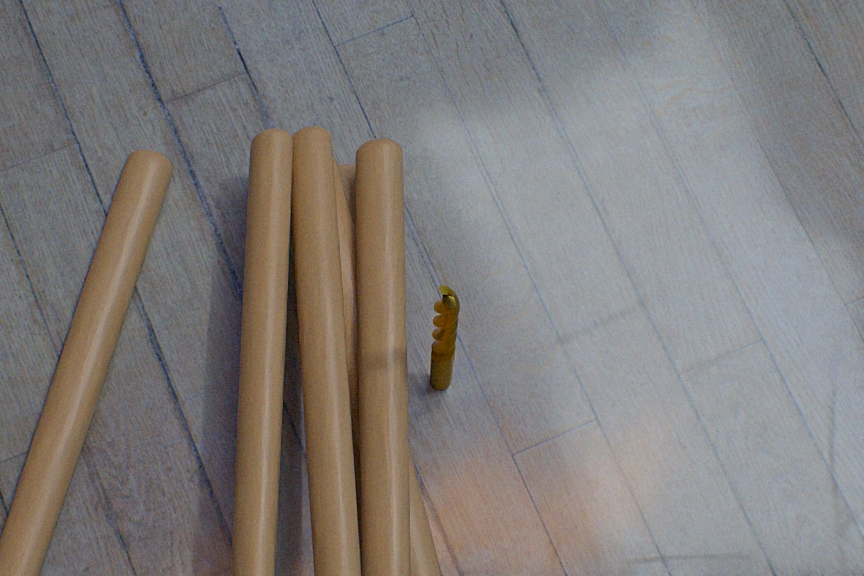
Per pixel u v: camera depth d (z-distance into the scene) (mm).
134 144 786
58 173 782
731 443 746
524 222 776
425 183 781
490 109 792
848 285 768
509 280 768
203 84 795
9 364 755
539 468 743
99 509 737
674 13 807
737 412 750
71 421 730
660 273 769
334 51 800
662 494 740
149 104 792
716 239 774
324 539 664
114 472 741
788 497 739
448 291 628
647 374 755
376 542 679
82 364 737
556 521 736
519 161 785
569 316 763
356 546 664
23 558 712
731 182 782
